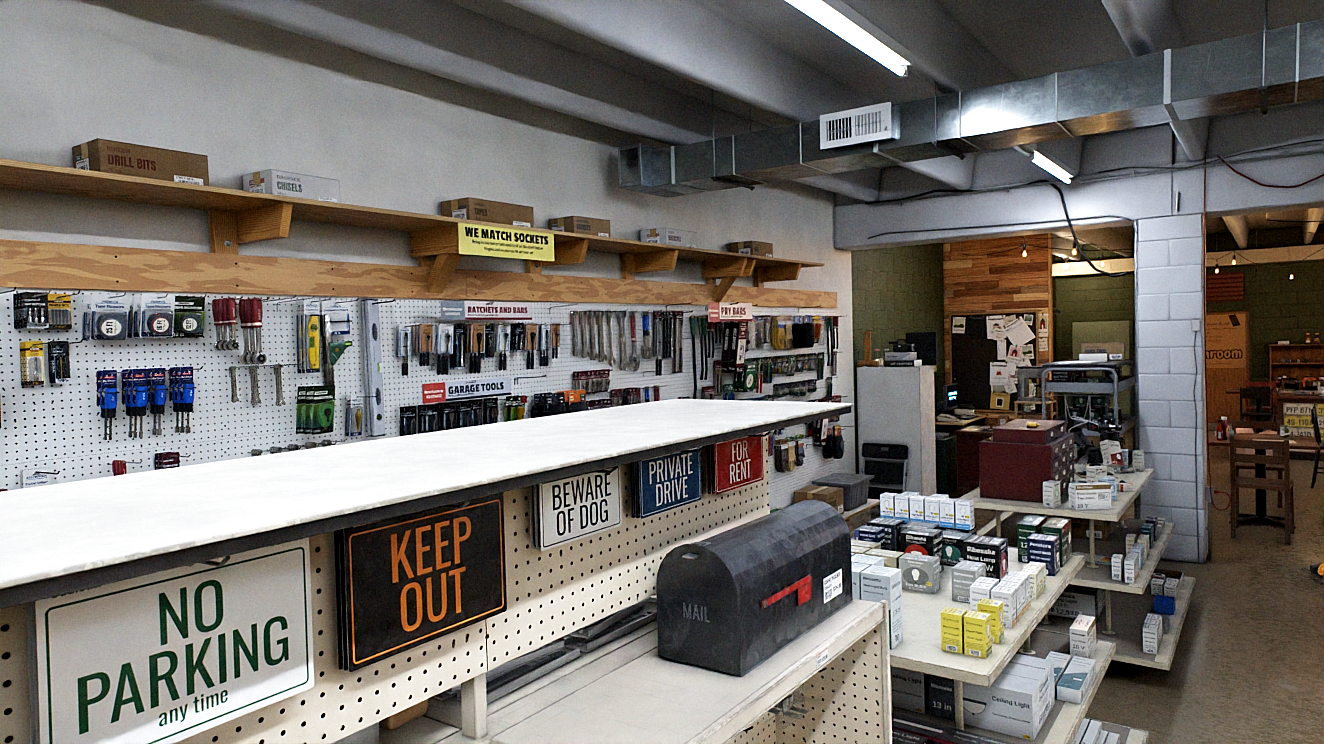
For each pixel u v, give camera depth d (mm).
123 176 2695
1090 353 6925
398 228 3935
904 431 8197
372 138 3896
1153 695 4230
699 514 1738
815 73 4752
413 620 1108
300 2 3148
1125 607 5068
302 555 982
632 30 3422
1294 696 4211
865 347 8412
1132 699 4188
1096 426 5407
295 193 3360
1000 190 7155
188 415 3092
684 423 1533
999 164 7198
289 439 3511
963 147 4245
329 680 1056
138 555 685
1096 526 5259
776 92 4421
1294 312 14242
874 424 8368
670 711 1338
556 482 1329
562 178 4938
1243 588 5876
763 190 6913
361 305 3765
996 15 4078
